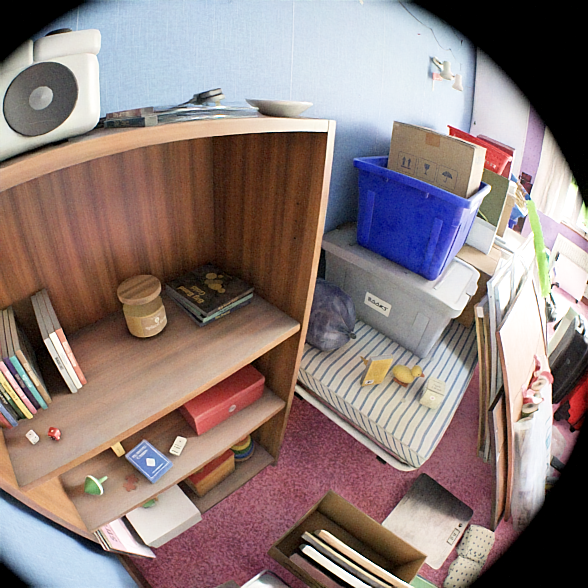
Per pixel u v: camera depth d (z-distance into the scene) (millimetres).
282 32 526
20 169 173
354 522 767
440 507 821
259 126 308
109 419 427
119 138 219
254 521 884
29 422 399
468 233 997
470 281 867
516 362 772
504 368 703
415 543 729
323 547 523
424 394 774
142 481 594
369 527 717
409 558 625
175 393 475
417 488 903
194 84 498
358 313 1077
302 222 501
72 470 586
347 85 765
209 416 683
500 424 732
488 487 862
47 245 454
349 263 1000
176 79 468
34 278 462
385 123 1007
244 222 614
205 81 508
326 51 637
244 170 547
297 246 534
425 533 752
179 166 559
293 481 1005
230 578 712
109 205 504
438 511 810
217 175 612
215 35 447
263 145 484
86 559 447
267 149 482
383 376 845
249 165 531
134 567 685
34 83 152
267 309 645
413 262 861
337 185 995
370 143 1005
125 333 578
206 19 410
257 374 754
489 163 1130
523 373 808
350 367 918
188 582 688
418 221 779
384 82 870
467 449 1032
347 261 1003
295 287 582
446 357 942
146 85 439
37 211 411
